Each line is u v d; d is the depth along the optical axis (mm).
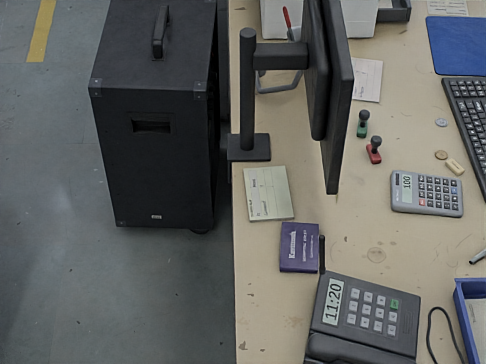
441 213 1540
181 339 2212
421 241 1506
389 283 1442
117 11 2172
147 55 2047
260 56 1444
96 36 3113
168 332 2227
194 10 2177
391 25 1952
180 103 1995
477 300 1411
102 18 3191
